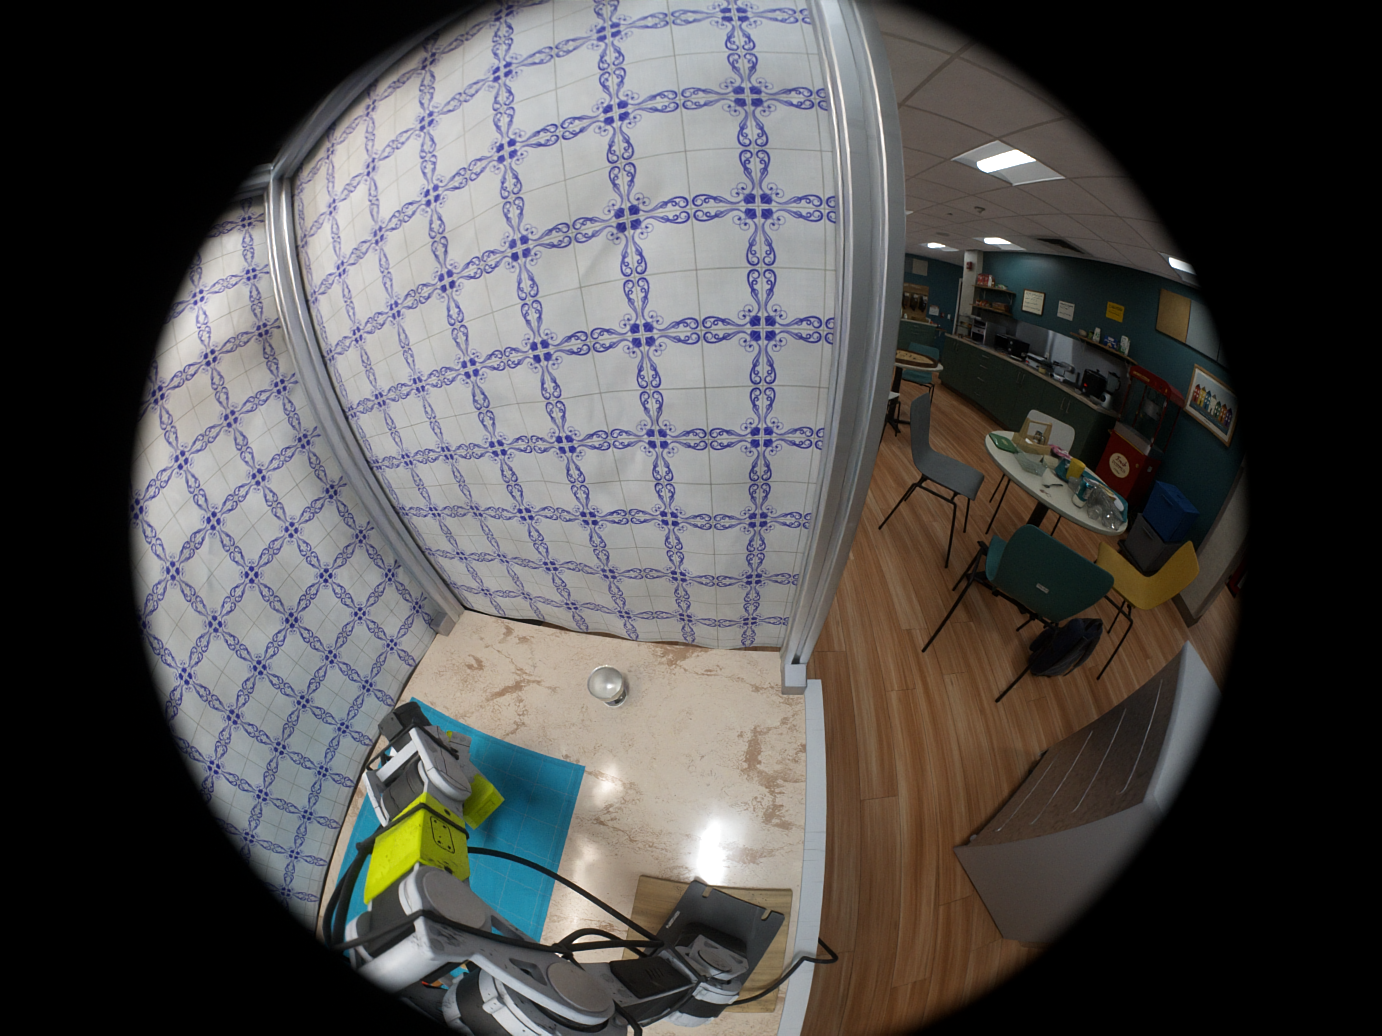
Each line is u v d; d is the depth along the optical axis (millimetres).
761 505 355
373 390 315
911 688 1101
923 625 1322
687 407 291
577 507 389
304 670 270
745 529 377
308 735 241
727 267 211
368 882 53
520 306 242
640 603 501
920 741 920
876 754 928
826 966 345
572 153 154
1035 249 1761
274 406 225
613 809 348
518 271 220
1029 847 277
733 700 474
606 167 163
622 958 166
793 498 345
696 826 327
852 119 92
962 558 1599
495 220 188
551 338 262
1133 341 965
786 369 261
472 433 344
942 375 4288
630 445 332
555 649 567
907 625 1340
